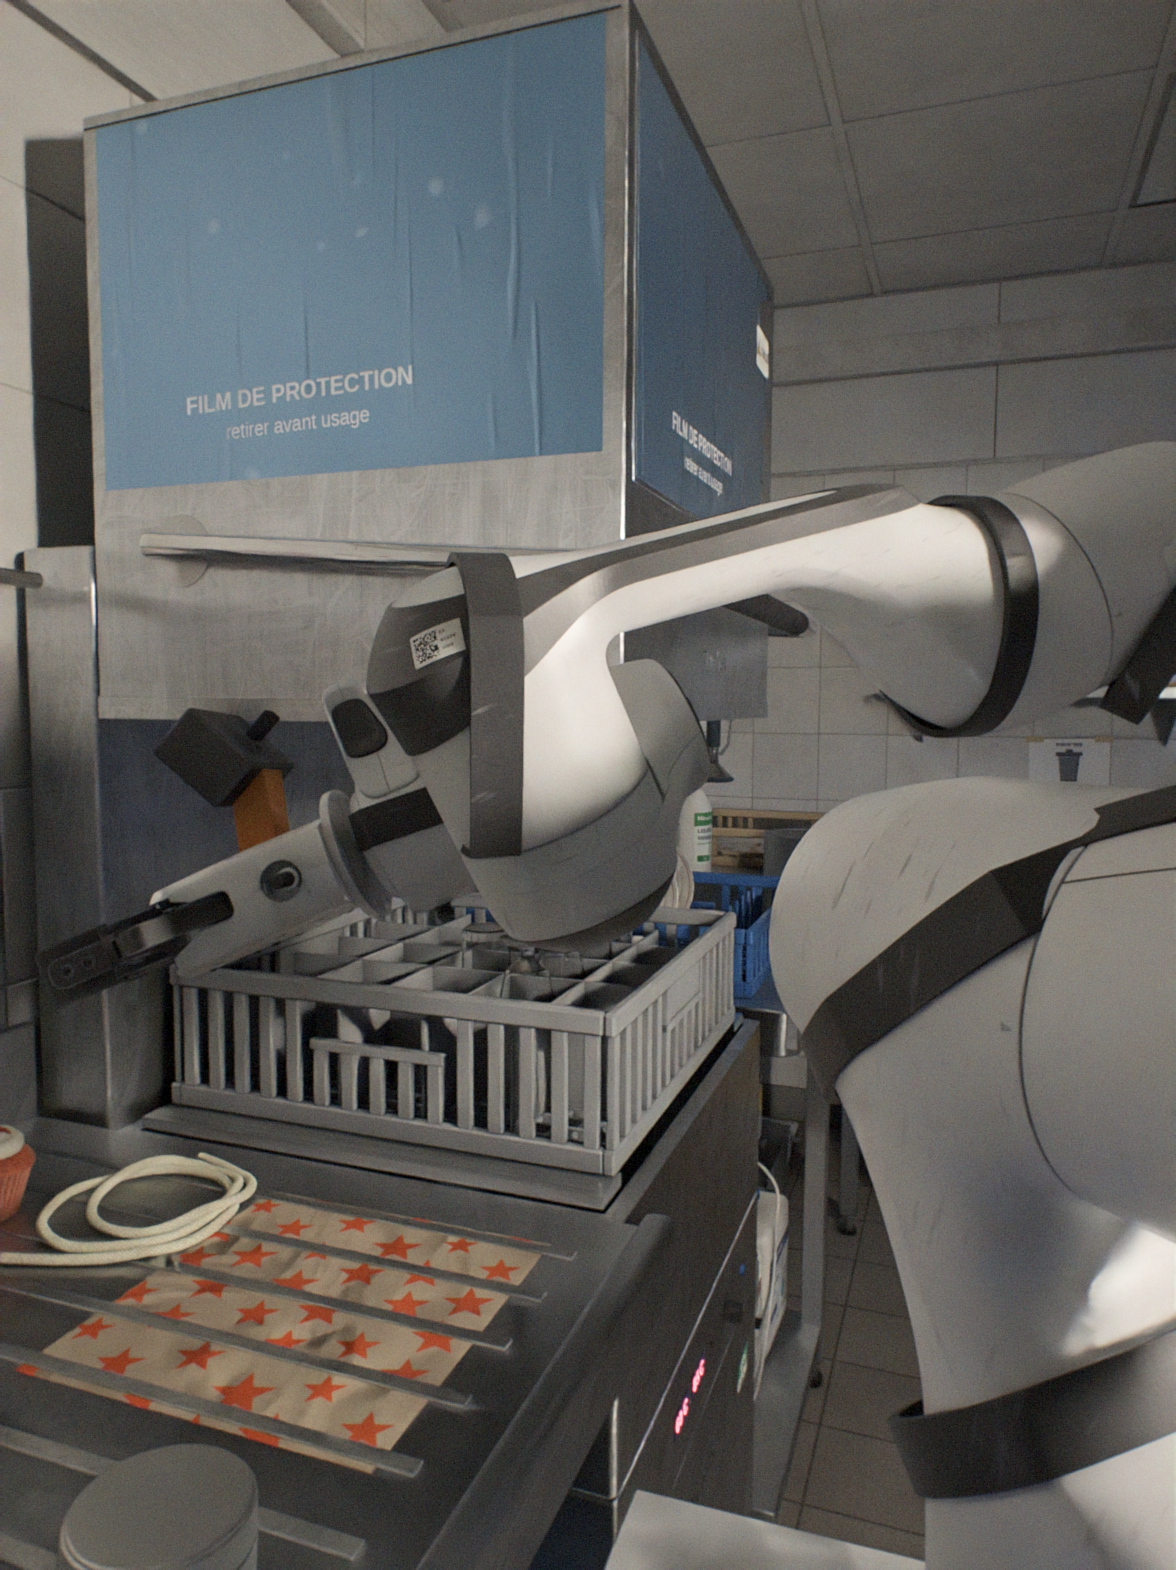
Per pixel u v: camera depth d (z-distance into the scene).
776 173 2.352
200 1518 0.418
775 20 1.825
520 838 0.435
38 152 1.075
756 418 1.295
